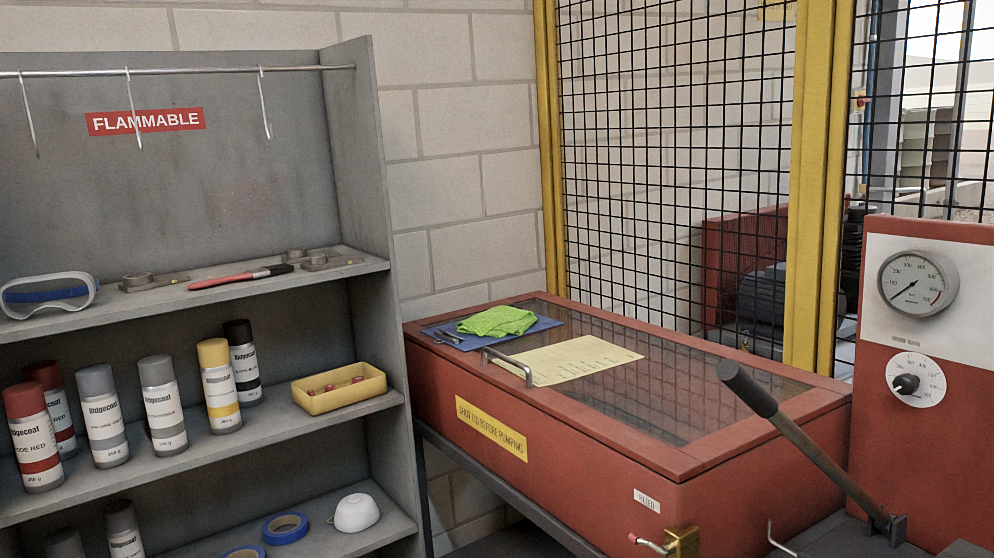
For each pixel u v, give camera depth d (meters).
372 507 1.804
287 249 1.683
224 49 1.649
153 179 1.587
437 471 2.197
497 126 2.101
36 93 1.442
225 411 1.539
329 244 1.842
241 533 1.800
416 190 1.987
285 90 1.713
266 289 1.465
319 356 1.881
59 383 1.464
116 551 1.566
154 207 1.597
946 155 8.022
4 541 1.366
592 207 2.364
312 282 1.518
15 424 1.315
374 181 1.600
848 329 2.616
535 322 1.892
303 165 1.768
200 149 1.630
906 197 7.388
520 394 1.445
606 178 2.376
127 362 1.622
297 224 1.786
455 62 1.987
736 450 1.164
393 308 1.648
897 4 3.008
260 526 1.825
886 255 1.212
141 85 1.542
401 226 1.981
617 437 1.222
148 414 1.445
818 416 1.294
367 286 1.764
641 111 2.412
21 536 1.566
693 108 2.550
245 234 1.719
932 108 8.371
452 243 2.084
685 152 2.567
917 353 1.199
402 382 1.688
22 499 1.334
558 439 1.357
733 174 2.737
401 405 1.722
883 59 3.097
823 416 1.299
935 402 1.190
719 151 2.668
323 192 1.809
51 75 1.262
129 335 1.615
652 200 2.515
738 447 1.166
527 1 2.085
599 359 1.602
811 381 1.400
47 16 1.455
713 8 2.516
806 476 1.299
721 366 0.842
